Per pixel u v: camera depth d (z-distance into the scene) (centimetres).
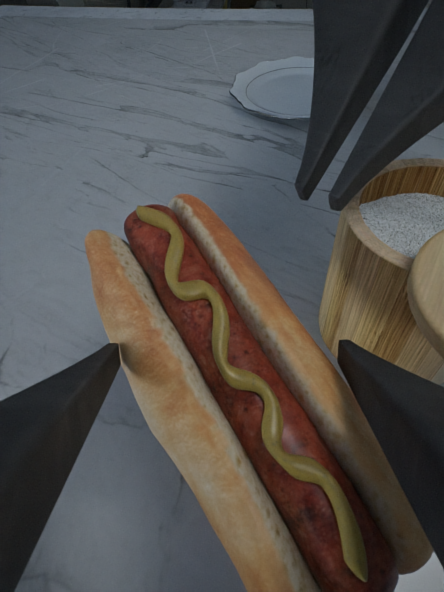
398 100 12.8
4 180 38.5
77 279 29.4
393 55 15.2
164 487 19.8
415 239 19.0
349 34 14.2
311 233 31.3
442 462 7.2
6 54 60.5
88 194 36.3
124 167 38.9
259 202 34.2
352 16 14.3
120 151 40.9
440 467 7.3
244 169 37.6
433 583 16.9
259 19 65.3
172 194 35.6
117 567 17.8
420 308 13.7
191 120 44.3
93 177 38.0
